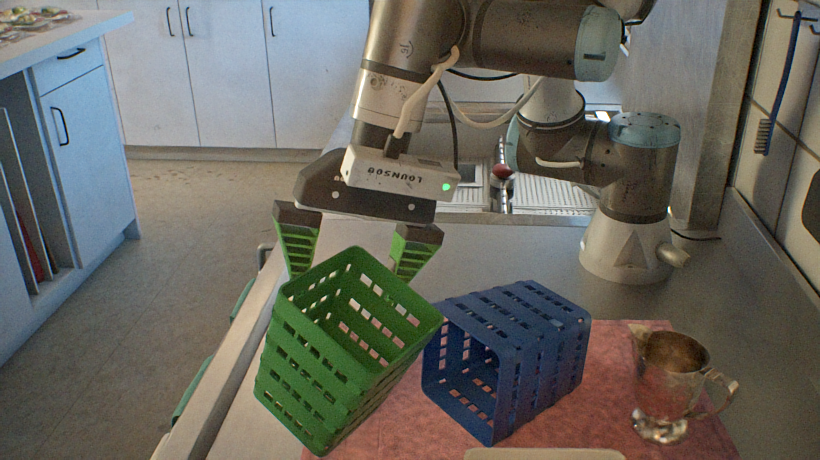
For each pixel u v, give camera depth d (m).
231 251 2.783
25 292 2.149
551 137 0.903
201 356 2.179
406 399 0.726
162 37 3.333
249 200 3.214
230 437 0.686
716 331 0.829
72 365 2.148
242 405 0.728
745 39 0.954
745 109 0.998
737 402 0.718
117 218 2.696
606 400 0.719
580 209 1.407
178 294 2.504
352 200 0.591
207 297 2.483
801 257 0.813
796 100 0.837
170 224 3.007
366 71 0.571
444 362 0.779
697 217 1.079
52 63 2.249
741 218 0.956
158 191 3.324
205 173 3.514
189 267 2.675
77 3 3.300
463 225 1.087
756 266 0.900
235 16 3.253
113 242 2.806
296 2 3.195
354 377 0.542
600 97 1.680
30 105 2.183
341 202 0.588
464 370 0.766
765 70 0.931
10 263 2.074
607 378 0.750
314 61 3.311
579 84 1.784
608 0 0.648
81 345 2.239
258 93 3.411
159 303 2.453
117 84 3.465
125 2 3.275
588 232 0.987
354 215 0.612
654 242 0.911
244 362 0.780
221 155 3.659
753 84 0.972
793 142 0.842
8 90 2.168
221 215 3.078
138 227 2.868
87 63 2.453
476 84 1.799
